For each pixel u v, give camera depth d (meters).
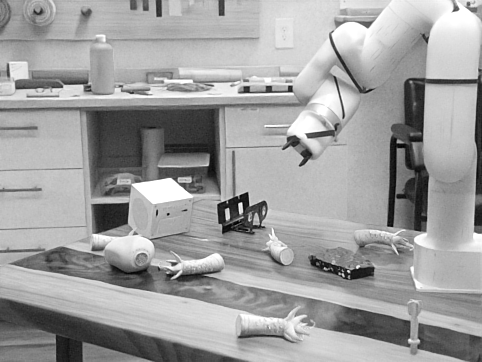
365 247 1.825
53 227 3.396
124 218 3.963
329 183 3.433
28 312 1.527
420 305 1.282
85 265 1.729
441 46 1.401
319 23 3.867
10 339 3.351
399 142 4.013
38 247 3.382
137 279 1.640
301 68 3.780
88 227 3.418
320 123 1.551
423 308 1.477
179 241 1.885
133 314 1.463
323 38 3.883
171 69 3.838
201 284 1.607
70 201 3.369
